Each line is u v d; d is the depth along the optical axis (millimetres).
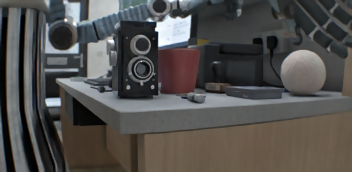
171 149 389
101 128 2420
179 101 485
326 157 527
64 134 2298
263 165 456
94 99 535
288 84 591
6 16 455
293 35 351
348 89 566
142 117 371
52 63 4623
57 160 492
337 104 532
